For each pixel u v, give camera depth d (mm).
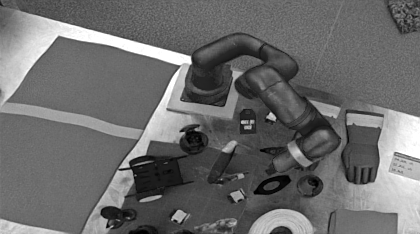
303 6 2912
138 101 1426
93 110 1373
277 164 1096
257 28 2723
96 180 1273
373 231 1389
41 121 1315
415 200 1516
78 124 1340
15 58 1393
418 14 3078
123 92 1428
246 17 2743
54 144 1293
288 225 1313
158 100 1445
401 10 3050
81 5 2478
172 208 1294
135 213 1251
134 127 1379
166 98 1461
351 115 1596
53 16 2399
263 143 1472
